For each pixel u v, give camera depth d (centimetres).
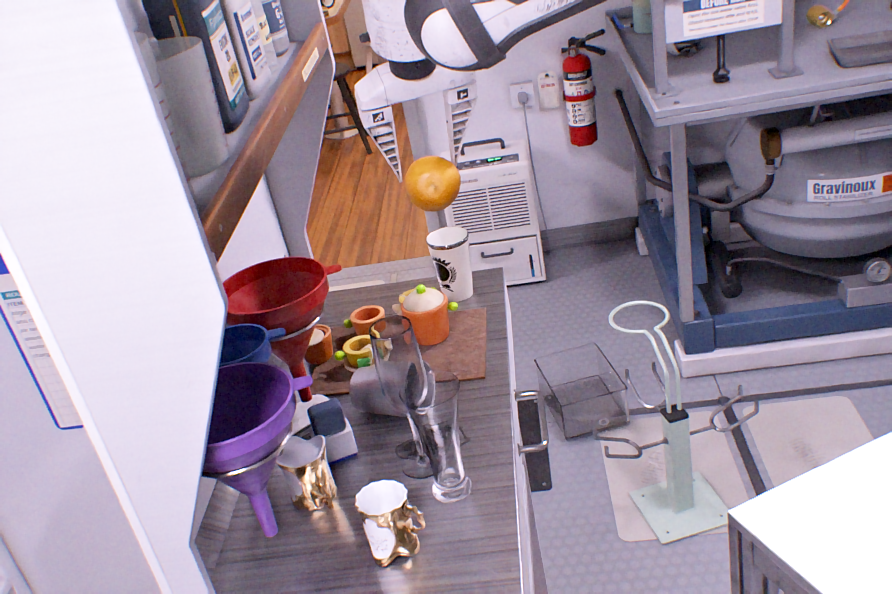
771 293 316.4
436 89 105.0
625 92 339.0
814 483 110.1
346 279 380.4
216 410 105.2
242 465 95.6
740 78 251.1
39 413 149.3
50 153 74.2
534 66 334.8
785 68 246.7
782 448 249.9
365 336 143.4
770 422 259.7
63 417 148.6
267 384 105.0
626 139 348.2
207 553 109.5
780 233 284.4
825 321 275.0
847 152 266.4
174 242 78.0
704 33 242.7
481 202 331.9
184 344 83.2
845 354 277.8
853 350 277.0
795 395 267.9
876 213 269.2
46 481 156.5
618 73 335.5
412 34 85.6
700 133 346.5
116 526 161.5
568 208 363.1
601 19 326.0
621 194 359.6
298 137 151.4
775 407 264.8
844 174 266.7
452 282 153.7
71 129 73.1
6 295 137.4
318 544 111.5
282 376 102.5
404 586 103.4
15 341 141.6
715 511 233.5
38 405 148.4
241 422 105.7
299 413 132.3
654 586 217.5
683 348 282.6
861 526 103.5
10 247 78.6
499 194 330.6
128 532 162.2
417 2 83.2
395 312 156.7
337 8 486.2
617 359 298.4
